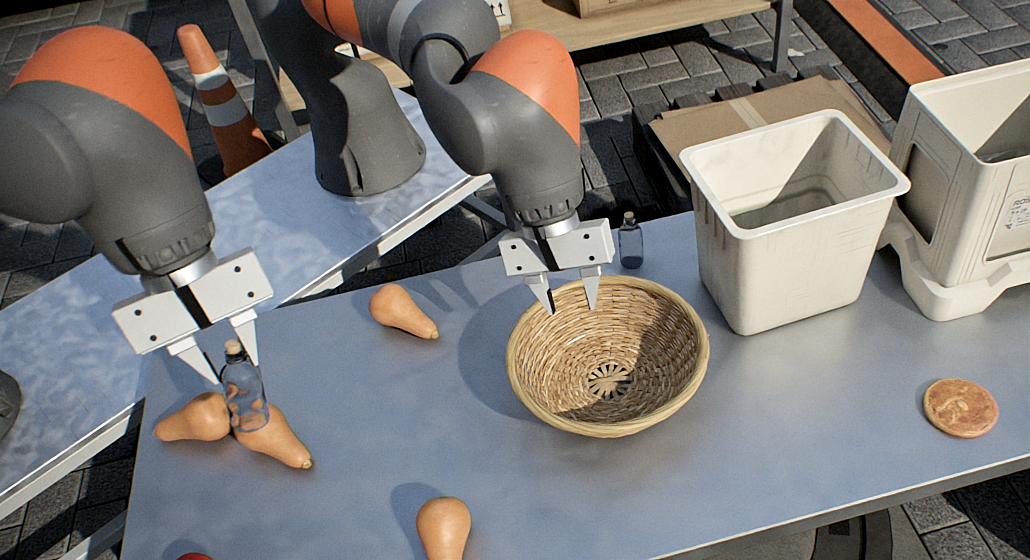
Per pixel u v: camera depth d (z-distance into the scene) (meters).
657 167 2.321
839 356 1.188
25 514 1.770
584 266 1.007
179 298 0.776
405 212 1.654
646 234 1.401
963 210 1.098
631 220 1.286
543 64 0.888
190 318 0.785
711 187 1.220
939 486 1.055
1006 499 1.578
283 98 2.304
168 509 1.119
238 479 1.141
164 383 1.274
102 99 0.668
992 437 1.075
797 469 1.070
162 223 0.722
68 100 0.655
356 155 1.655
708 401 1.156
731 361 1.200
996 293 1.194
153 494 1.137
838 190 1.238
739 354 1.207
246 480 1.139
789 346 1.209
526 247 1.003
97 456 1.851
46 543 1.711
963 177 1.082
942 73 2.482
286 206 1.703
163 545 1.082
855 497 1.036
